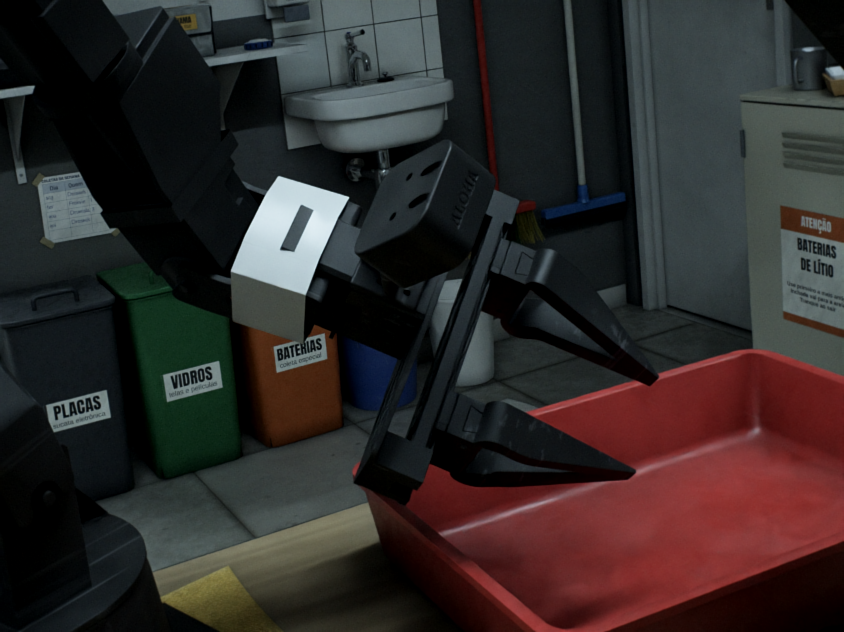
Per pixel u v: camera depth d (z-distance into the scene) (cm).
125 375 307.8
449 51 349.5
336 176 339.5
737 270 349.9
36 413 42.1
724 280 355.8
